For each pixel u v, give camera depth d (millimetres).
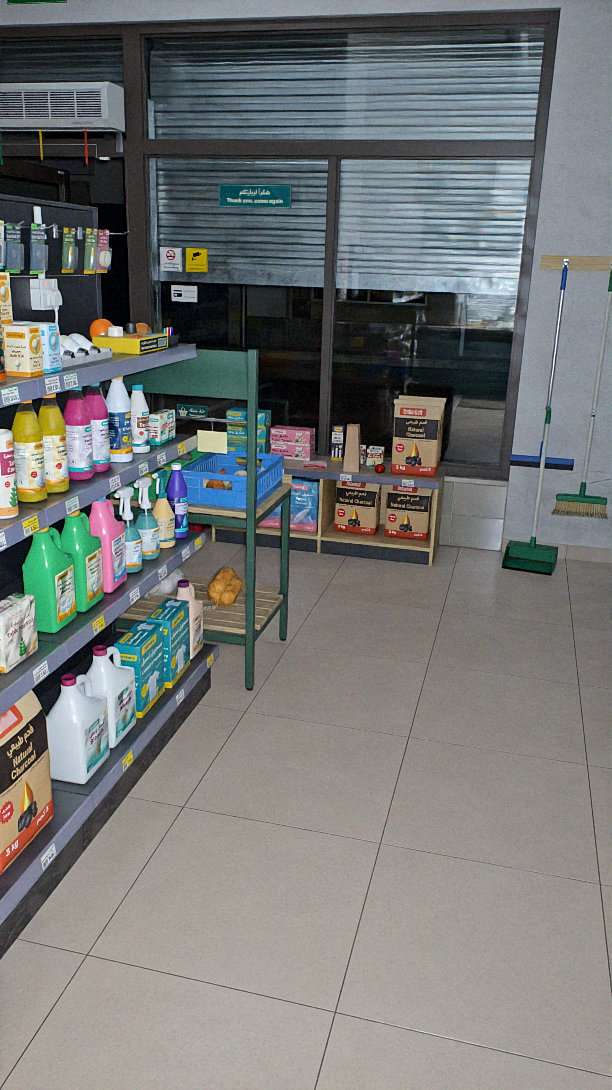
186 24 4574
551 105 4236
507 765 2847
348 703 3211
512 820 2565
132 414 2645
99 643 3181
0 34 4827
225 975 1978
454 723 3096
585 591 4409
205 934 2095
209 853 2379
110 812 2504
